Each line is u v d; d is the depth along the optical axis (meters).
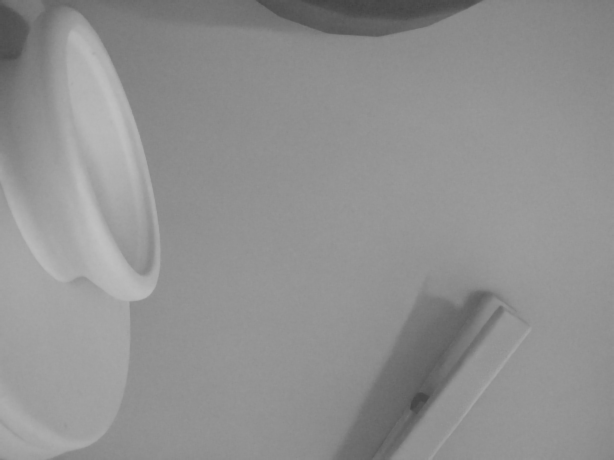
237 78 0.210
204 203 0.214
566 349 0.229
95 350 0.163
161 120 0.210
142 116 0.209
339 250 0.219
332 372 0.225
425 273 0.222
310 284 0.220
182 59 0.208
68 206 0.129
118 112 0.176
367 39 0.210
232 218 0.215
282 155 0.214
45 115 0.127
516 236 0.222
